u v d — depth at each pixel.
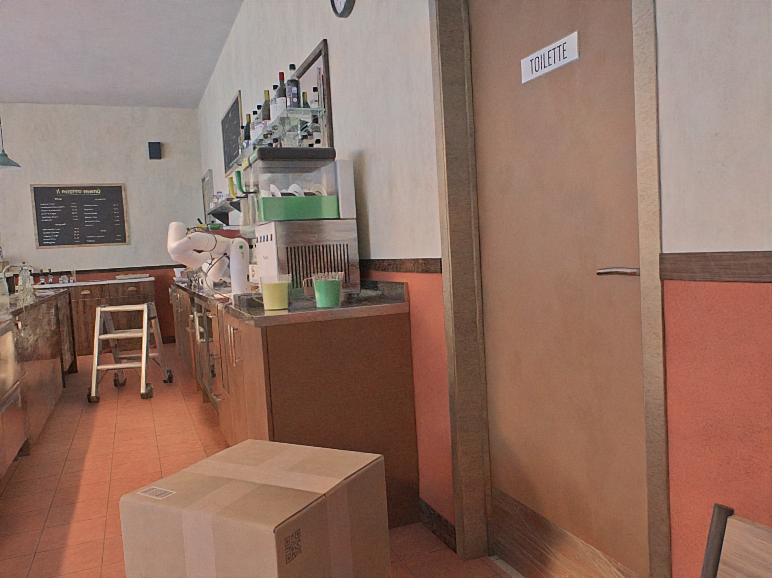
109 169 8.223
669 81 1.238
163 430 4.154
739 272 1.113
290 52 3.867
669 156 1.252
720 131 1.141
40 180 7.925
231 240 3.185
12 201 7.816
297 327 2.319
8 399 3.255
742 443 1.150
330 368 2.374
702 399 1.224
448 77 2.106
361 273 2.986
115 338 5.241
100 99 7.861
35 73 6.670
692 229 1.215
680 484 1.292
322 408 2.368
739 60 1.096
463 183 2.144
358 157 2.900
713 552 0.602
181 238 3.073
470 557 2.213
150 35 5.749
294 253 2.704
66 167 8.031
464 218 2.150
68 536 2.599
